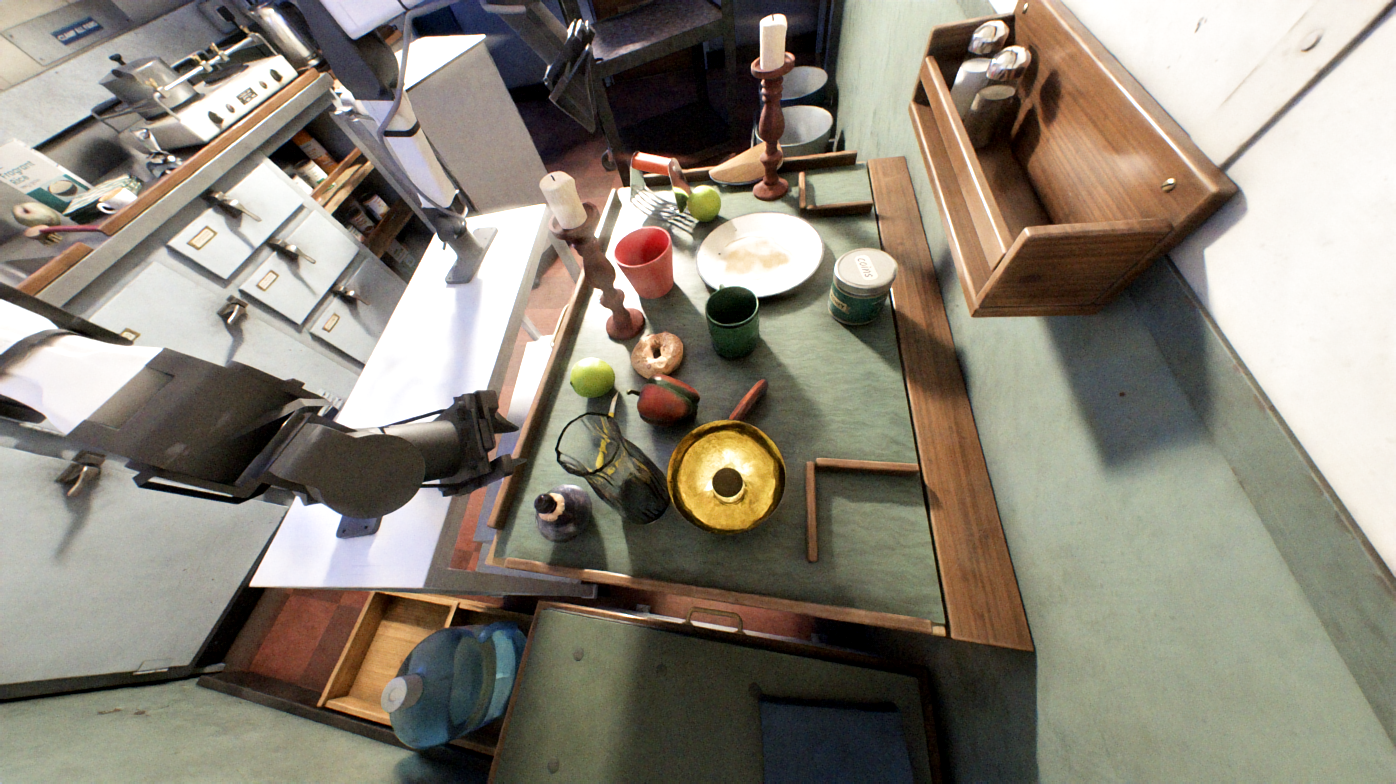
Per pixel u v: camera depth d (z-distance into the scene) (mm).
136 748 800
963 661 510
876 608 416
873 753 531
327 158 1665
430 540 575
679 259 768
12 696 902
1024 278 293
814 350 598
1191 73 250
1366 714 170
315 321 1480
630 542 503
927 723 575
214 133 1241
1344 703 177
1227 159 226
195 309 1159
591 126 670
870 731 542
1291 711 194
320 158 1651
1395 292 166
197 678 1197
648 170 769
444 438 344
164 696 1046
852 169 807
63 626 956
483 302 841
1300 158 197
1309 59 192
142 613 1077
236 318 1212
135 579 1063
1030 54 361
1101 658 303
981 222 323
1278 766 198
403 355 802
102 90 1281
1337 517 178
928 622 382
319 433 231
